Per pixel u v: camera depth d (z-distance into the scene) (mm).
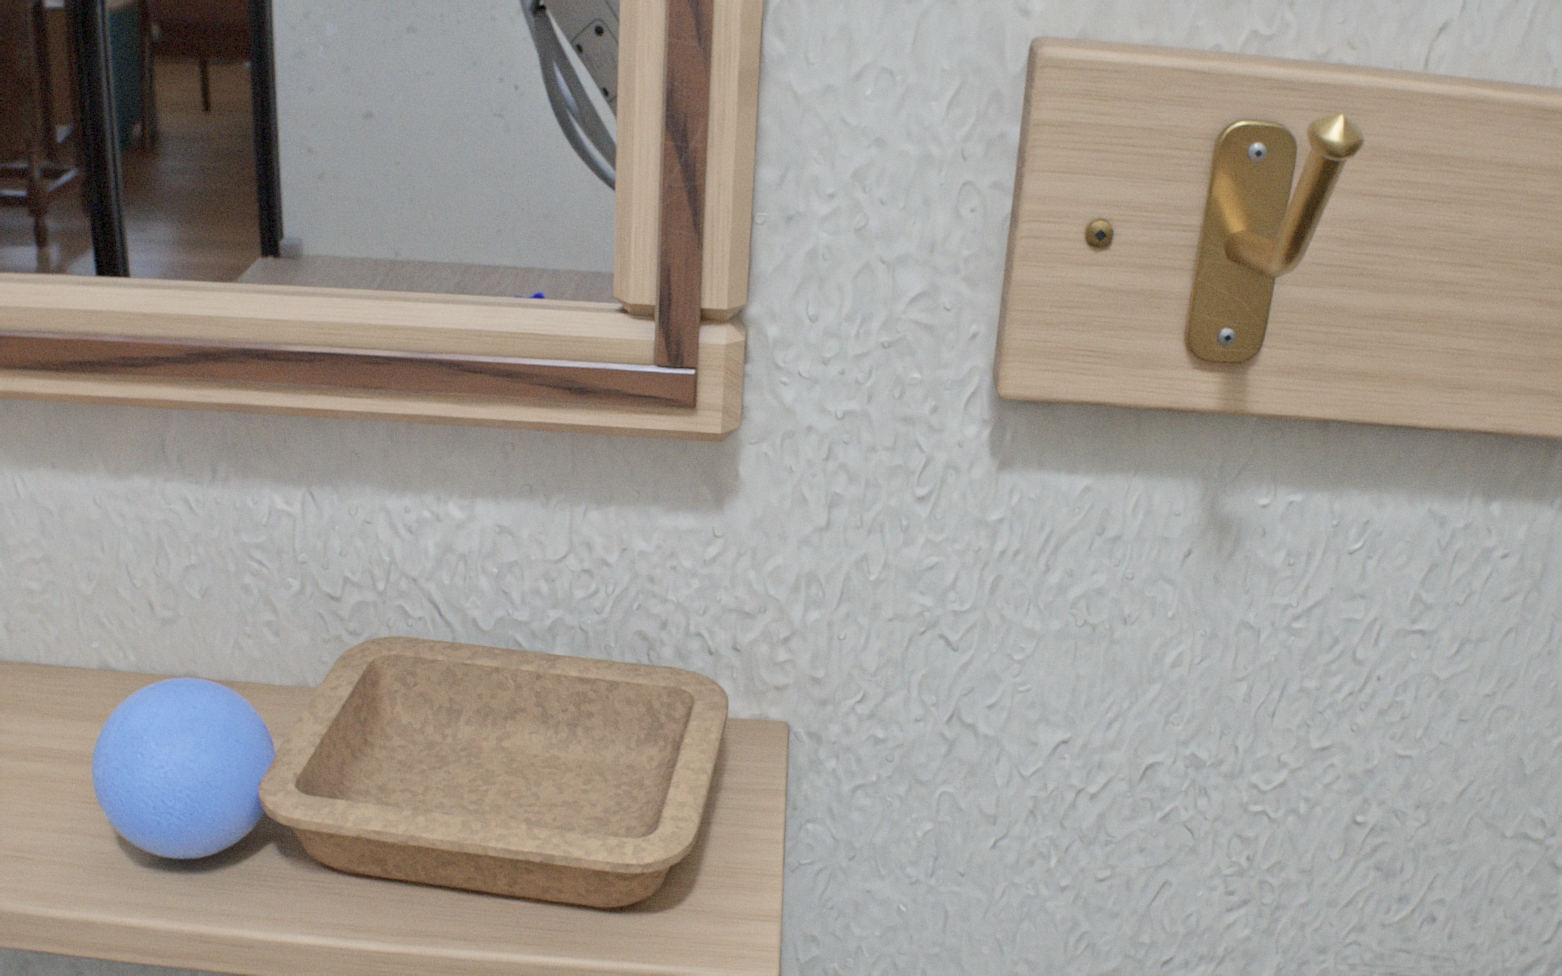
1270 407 453
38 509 498
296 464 488
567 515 493
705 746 456
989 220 451
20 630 517
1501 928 555
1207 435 477
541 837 415
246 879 434
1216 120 418
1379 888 548
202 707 424
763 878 450
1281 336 444
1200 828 538
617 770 481
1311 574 496
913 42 430
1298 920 555
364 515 495
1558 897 549
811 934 561
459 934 421
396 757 479
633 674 487
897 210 450
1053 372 450
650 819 456
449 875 429
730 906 438
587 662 492
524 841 413
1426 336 442
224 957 418
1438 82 414
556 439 483
